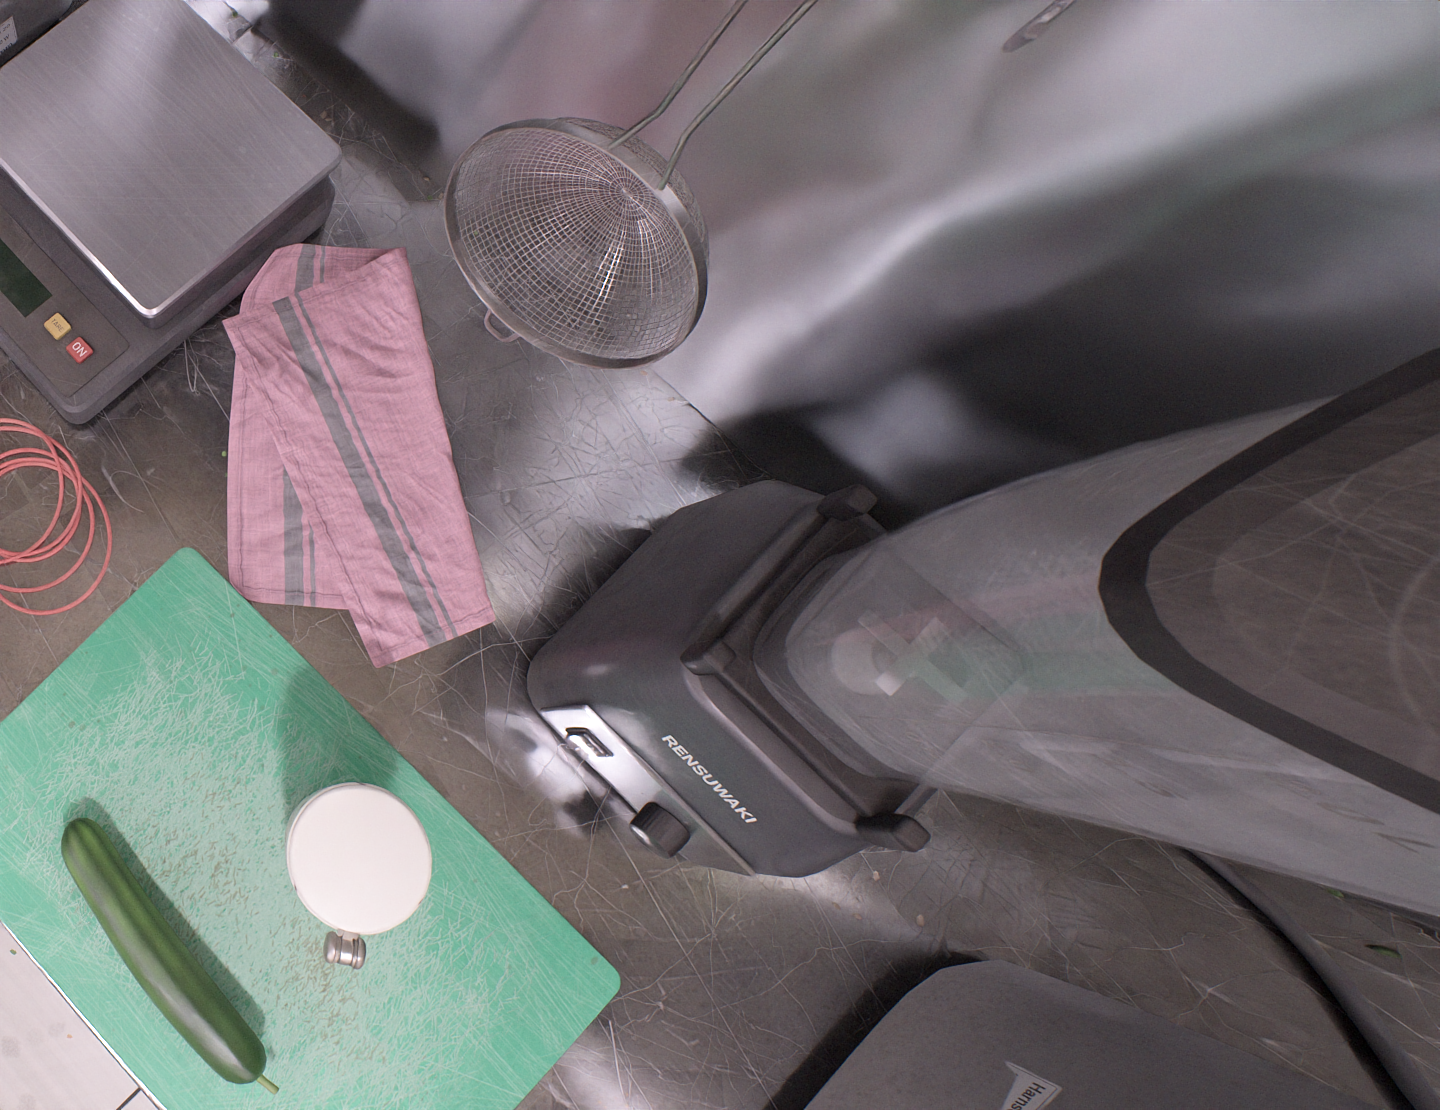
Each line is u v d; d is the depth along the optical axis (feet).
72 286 2.732
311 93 3.016
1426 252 1.513
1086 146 1.575
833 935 2.390
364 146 2.964
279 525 2.693
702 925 2.409
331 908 1.995
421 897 1.998
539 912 2.390
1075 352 1.797
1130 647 1.104
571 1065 2.348
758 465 2.680
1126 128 1.537
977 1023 2.140
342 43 2.799
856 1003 2.355
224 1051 2.220
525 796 2.502
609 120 2.239
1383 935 2.396
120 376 2.674
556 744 2.529
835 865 2.428
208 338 2.838
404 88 2.728
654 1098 2.322
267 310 2.842
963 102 1.632
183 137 2.629
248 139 2.619
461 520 2.656
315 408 2.764
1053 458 1.973
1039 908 2.395
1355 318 1.585
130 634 2.595
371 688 2.583
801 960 2.380
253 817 2.472
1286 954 2.383
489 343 2.797
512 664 2.582
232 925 2.415
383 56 2.701
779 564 2.008
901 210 1.832
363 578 2.645
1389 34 1.394
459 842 2.437
